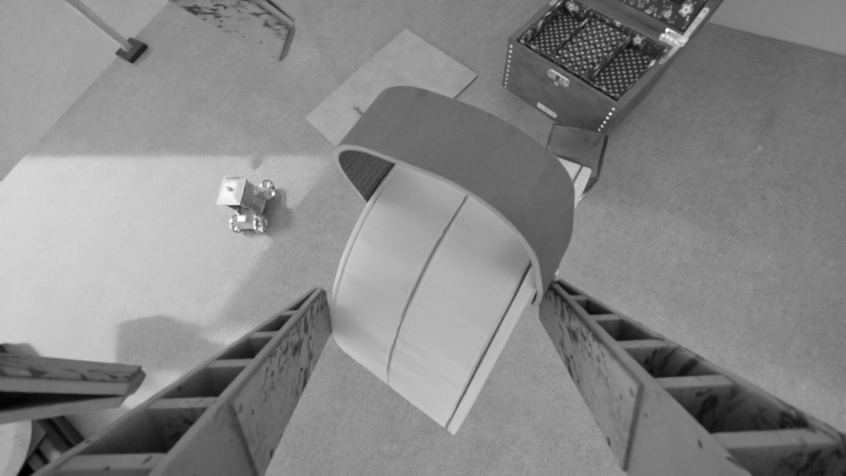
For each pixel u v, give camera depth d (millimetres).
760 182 455
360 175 82
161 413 53
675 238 448
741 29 535
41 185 662
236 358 70
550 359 424
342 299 90
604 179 490
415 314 79
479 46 607
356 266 86
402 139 53
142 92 705
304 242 531
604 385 62
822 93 482
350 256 86
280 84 651
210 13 88
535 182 51
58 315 557
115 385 53
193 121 654
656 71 422
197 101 671
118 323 534
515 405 413
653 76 420
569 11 498
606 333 64
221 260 543
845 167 445
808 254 418
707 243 440
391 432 424
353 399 444
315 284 505
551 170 53
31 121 1094
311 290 99
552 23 502
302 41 681
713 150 480
